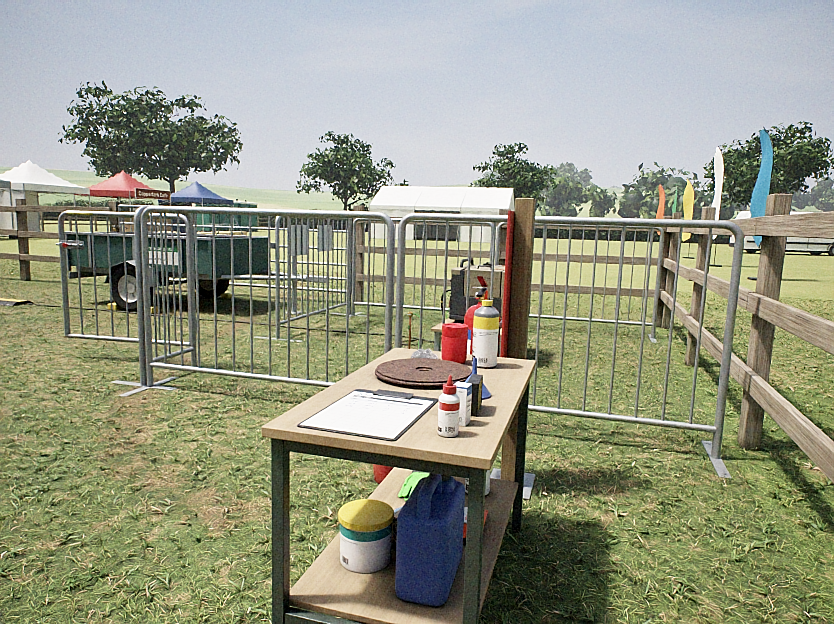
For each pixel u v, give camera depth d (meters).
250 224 3.289
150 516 2.071
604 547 1.961
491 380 1.710
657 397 3.697
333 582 1.426
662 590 1.738
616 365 4.605
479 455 1.148
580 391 3.834
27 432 2.826
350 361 4.363
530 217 2.217
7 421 2.966
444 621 1.299
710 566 1.871
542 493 2.320
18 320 5.717
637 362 4.733
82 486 2.284
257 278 6.447
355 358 4.563
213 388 3.643
